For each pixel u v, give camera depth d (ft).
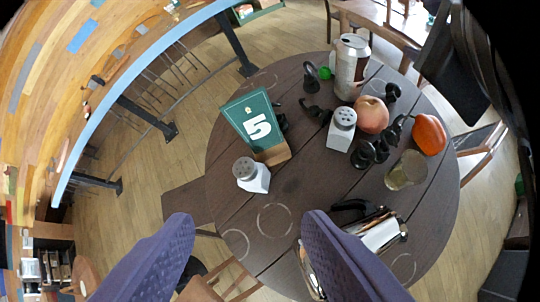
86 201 9.284
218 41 6.967
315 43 4.927
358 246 0.193
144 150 7.119
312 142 1.106
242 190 1.234
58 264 8.383
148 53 2.785
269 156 1.069
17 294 4.214
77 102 6.111
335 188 1.008
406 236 0.625
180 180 5.927
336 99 1.080
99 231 7.873
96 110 3.156
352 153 0.967
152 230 6.090
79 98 6.025
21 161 5.090
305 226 0.320
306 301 0.947
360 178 0.990
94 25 3.307
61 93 4.902
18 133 3.851
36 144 5.545
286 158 1.115
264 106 0.702
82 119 3.668
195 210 2.554
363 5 1.942
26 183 6.373
